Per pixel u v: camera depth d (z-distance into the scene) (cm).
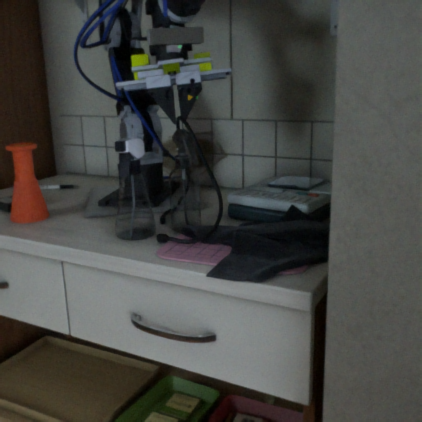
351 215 55.0
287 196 95.2
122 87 91.4
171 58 88.2
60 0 136.7
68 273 89.2
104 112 138.7
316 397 73.8
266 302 69.7
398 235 53.1
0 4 129.8
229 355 76.5
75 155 146.5
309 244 81.1
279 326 71.0
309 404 72.0
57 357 136.6
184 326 79.4
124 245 86.5
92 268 86.0
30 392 122.0
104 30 110.0
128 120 108.2
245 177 121.8
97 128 140.1
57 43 140.8
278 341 71.7
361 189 53.8
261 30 112.1
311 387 72.0
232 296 72.3
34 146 99.3
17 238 92.0
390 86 49.9
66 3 136.0
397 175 51.6
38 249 89.7
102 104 138.4
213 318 76.3
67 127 145.3
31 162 100.5
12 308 99.4
